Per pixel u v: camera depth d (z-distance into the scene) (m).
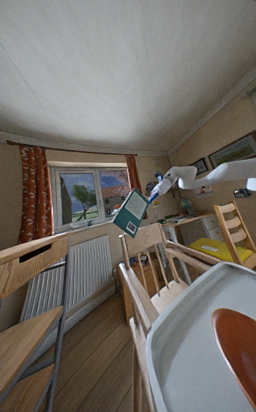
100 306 1.205
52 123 1.239
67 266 0.830
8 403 0.707
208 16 0.889
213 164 1.591
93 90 1.015
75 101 1.070
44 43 0.812
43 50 0.832
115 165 1.926
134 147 1.934
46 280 1.085
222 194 1.545
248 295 0.316
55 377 0.743
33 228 1.116
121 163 1.897
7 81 0.952
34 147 1.284
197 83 1.198
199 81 1.189
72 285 1.138
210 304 0.295
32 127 1.269
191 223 1.640
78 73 0.918
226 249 1.034
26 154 1.283
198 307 0.290
